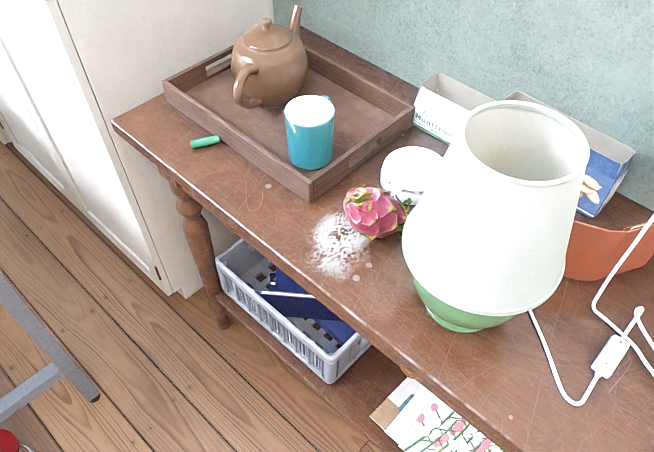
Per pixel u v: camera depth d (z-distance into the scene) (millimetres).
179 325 1559
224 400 1419
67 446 1335
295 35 938
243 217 821
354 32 1078
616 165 753
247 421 1385
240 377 1461
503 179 473
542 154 587
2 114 1740
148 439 1351
